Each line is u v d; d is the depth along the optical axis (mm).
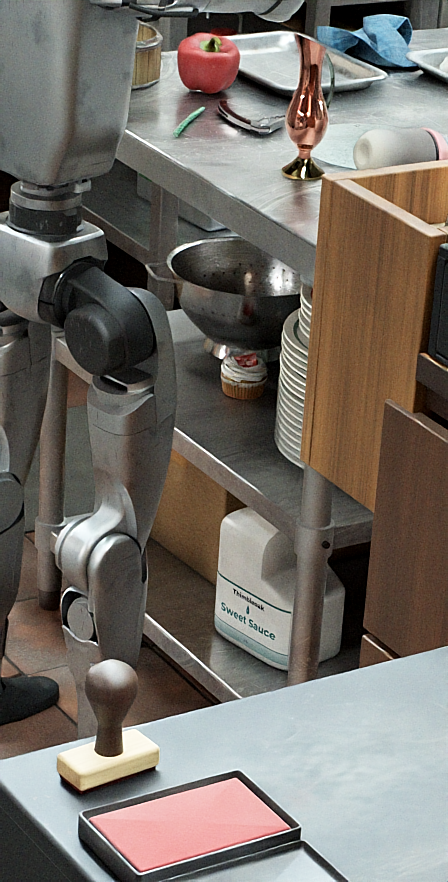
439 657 1646
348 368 2217
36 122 2856
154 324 2981
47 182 2892
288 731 1542
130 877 1368
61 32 2783
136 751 1471
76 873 1392
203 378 3429
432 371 2107
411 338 2125
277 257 2908
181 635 3416
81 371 3463
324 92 3360
